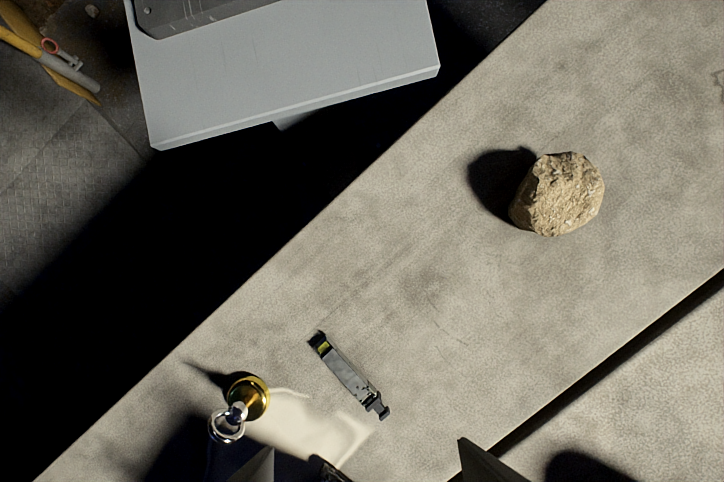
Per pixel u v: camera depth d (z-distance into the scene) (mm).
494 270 192
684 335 178
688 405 178
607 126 184
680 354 178
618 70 183
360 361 204
